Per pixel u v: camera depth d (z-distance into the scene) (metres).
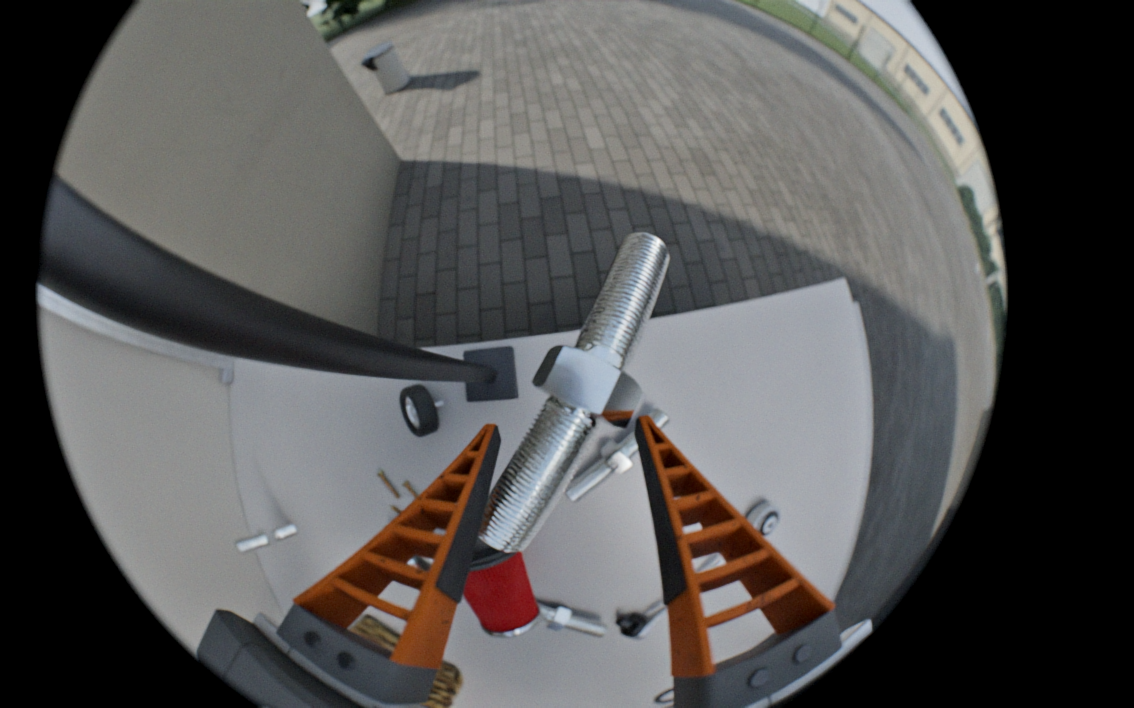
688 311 1.011
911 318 0.622
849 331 0.246
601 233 1.162
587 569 0.226
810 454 0.210
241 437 0.329
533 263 1.160
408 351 0.124
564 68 1.610
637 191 1.206
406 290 1.203
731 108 1.346
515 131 1.424
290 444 0.317
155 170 0.175
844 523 0.130
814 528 0.158
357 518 0.273
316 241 0.808
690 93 1.417
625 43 1.708
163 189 0.212
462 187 1.339
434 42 2.126
